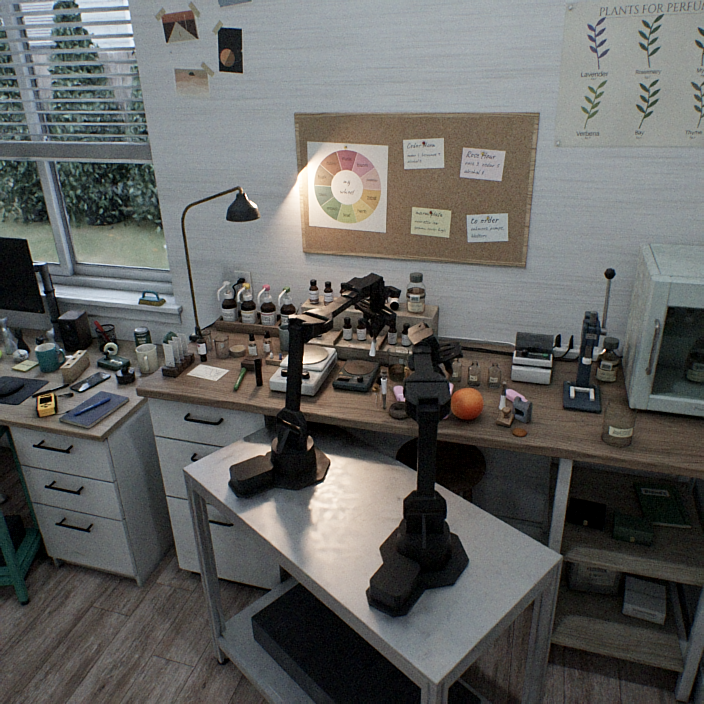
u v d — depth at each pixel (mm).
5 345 2819
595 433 1841
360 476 1843
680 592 2358
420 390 1372
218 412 2143
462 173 2158
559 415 1932
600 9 1857
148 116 2438
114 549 2494
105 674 2228
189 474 1882
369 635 1391
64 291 2962
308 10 2104
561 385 2092
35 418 2334
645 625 2152
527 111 2030
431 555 1473
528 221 2159
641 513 2172
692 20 1802
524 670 2185
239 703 2114
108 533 2464
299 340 1739
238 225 2515
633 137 1968
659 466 1712
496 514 2715
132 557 2498
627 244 2104
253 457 1851
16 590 2479
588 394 2008
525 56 1967
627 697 2085
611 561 1983
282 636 2040
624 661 2203
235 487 1798
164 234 2638
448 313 2399
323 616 2104
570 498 2174
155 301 2753
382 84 2130
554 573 1532
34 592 2574
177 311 2733
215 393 2125
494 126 2066
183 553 2503
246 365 2250
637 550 2021
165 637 2358
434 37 2023
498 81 2019
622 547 2034
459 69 2039
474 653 1341
